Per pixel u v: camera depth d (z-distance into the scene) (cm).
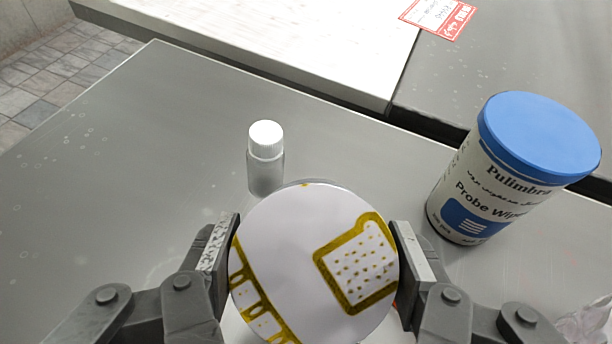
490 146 24.5
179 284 9.4
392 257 11.7
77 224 31.1
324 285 11.8
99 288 9.4
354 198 11.8
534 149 23.6
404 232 12.8
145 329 9.2
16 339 25.3
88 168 34.8
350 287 11.8
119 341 9.0
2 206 31.4
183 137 38.4
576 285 32.5
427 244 12.8
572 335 24.3
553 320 30.3
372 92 46.5
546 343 8.4
